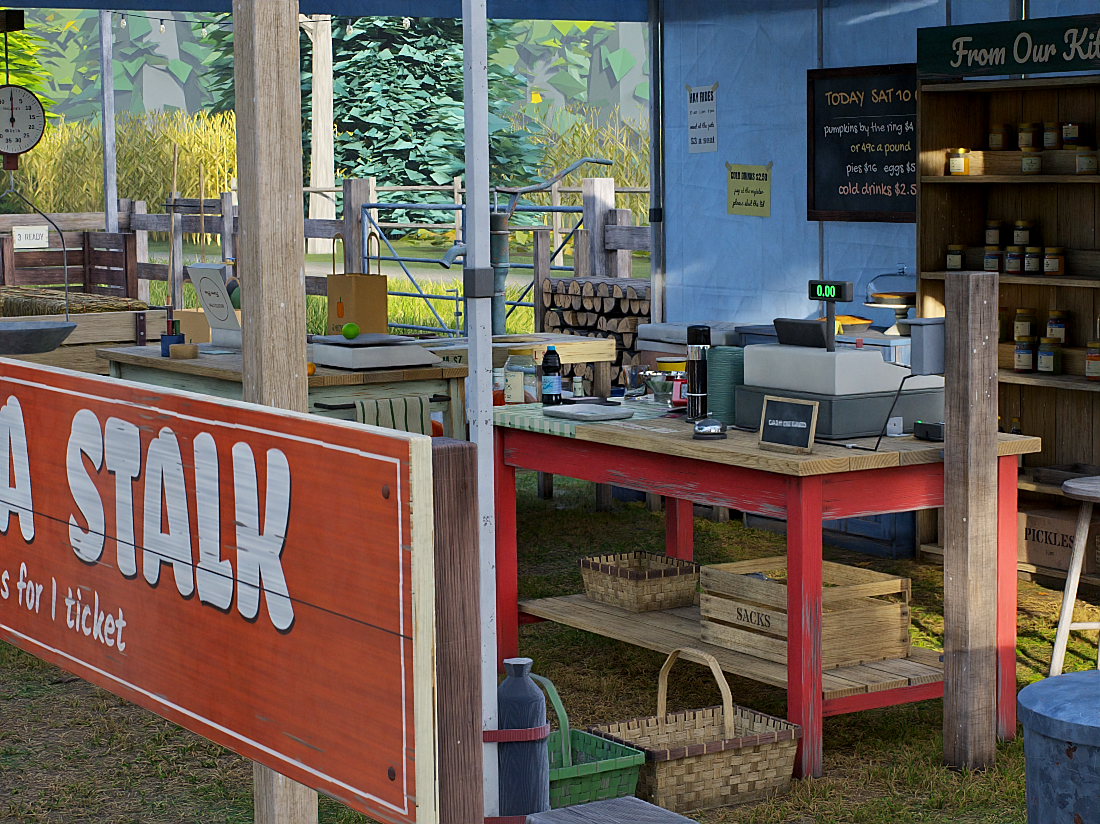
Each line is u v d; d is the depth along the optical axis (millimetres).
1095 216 8168
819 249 9562
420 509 1386
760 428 5712
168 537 1694
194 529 1653
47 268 20006
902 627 5965
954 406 5555
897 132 9048
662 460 6020
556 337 9935
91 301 10846
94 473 1809
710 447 5736
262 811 3864
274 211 3743
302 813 3854
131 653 1769
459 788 1448
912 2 8991
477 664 1448
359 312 8337
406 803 1411
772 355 6036
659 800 5262
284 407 3779
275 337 3761
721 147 10081
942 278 8387
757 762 5385
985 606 5587
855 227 9364
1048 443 8436
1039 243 8408
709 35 10101
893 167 9081
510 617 6740
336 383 7847
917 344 5560
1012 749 5762
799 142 9628
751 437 5923
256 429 1556
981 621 5584
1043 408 8445
